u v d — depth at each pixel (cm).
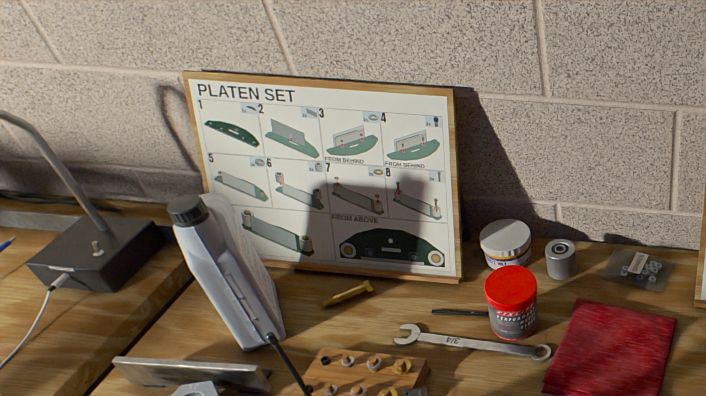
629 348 94.7
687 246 113.1
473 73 94.9
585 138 100.2
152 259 109.3
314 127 98.8
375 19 91.0
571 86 94.3
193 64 100.0
